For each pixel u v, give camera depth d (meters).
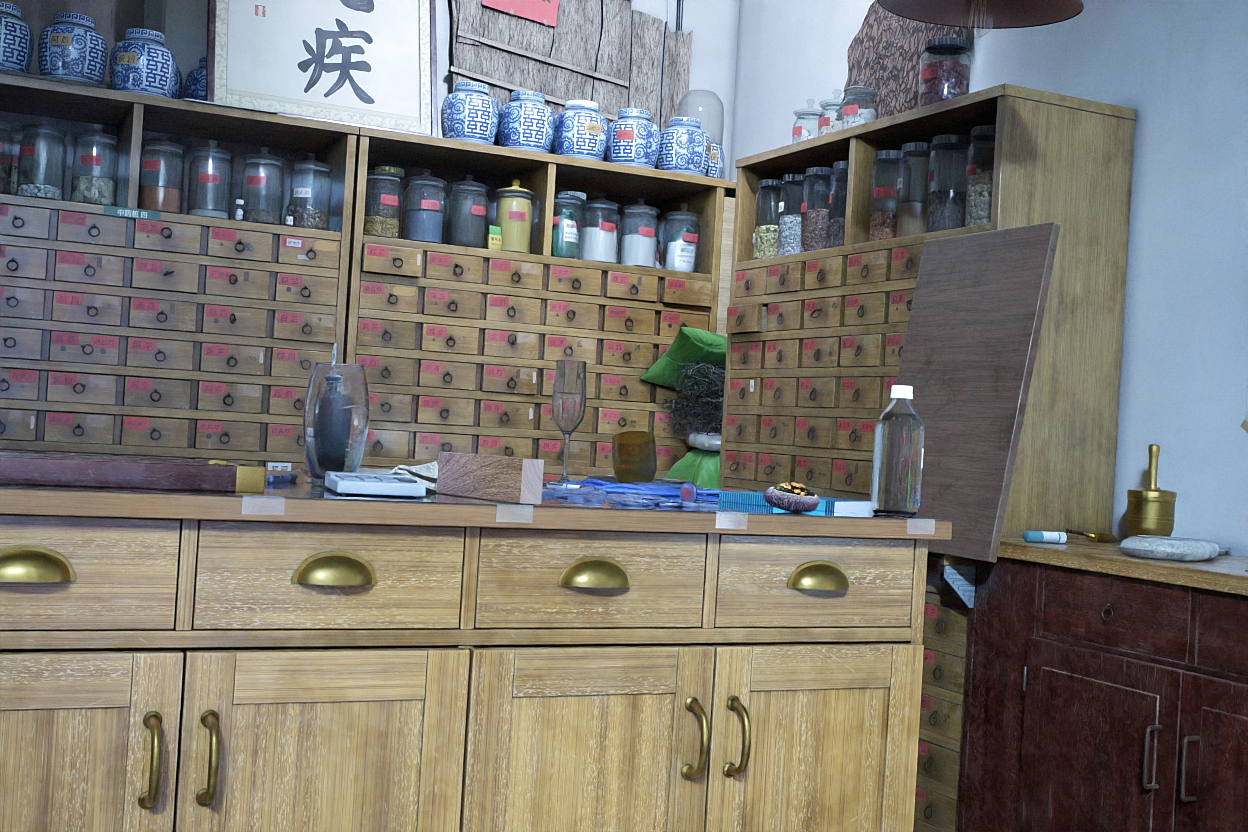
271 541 1.709
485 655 1.801
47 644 1.604
